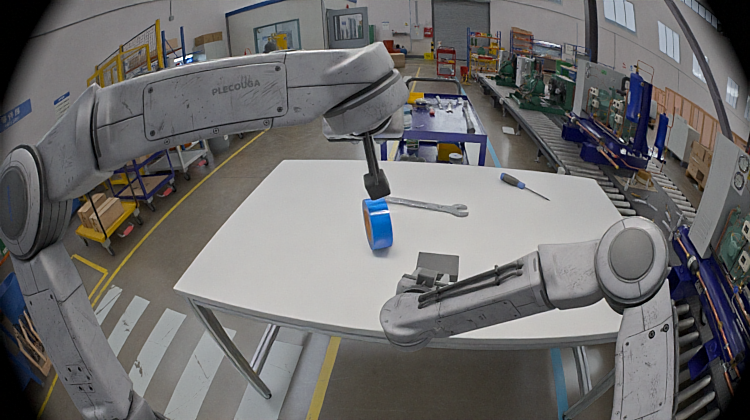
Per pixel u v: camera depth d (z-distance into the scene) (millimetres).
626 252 213
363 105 226
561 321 558
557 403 995
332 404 1125
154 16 3696
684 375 592
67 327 113
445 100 1780
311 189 1080
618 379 175
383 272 728
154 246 2055
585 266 263
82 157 122
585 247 271
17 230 70
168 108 159
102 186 3398
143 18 3399
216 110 179
